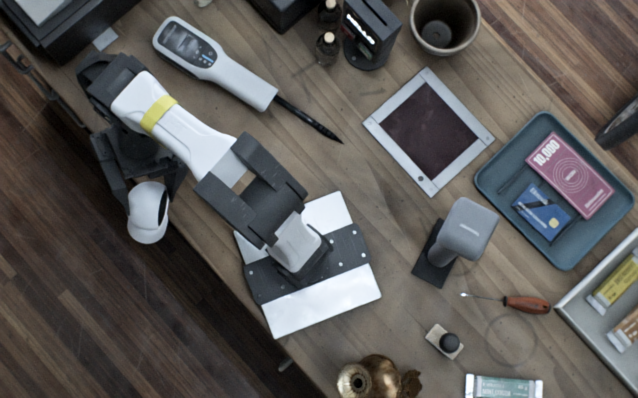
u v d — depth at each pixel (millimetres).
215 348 2333
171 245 2368
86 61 1165
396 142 1450
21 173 2386
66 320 2334
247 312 2348
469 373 1404
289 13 1392
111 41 1463
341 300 1404
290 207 1033
